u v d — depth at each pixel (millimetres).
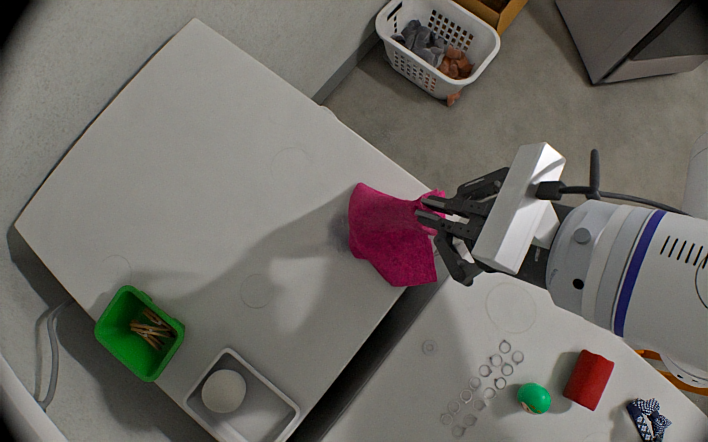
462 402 572
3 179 599
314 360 583
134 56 700
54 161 690
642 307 209
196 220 619
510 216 229
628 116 1637
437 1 1480
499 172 353
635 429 561
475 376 579
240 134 645
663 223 215
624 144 1613
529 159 237
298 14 1067
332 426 570
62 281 601
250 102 655
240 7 856
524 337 589
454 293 600
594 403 519
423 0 1514
